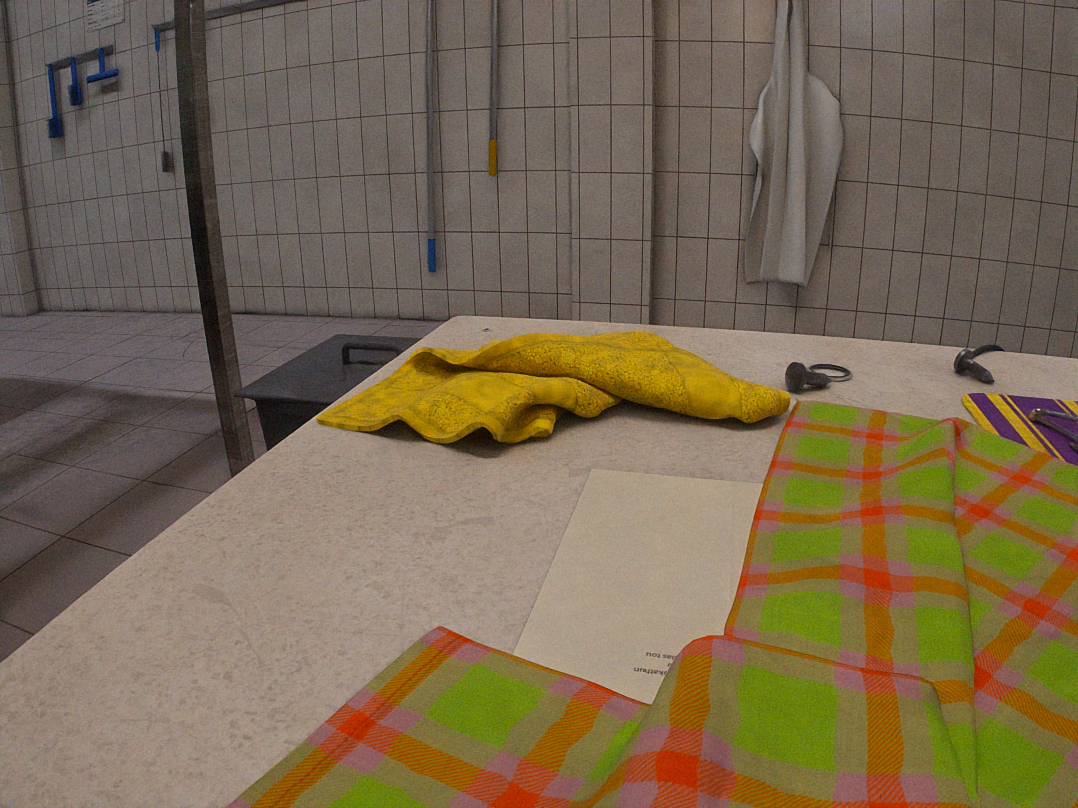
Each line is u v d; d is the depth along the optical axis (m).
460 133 2.772
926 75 2.231
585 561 0.298
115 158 3.238
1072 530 0.288
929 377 0.504
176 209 3.245
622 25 2.350
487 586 0.284
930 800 0.150
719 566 0.291
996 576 0.263
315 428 0.439
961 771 0.165
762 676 0.190
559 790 0.185
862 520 0.296
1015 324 2.448
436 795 0.184
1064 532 0.288
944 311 2.517
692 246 2.701
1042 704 0.193
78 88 3.113
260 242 3.186
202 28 1.329
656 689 0.225
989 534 0.294
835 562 0.265
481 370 0.490
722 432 0.420
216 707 0.216
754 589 0.266
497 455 0.398
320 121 2.900
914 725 0.173
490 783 0.187
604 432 0.425
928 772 0.158
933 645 0.215
